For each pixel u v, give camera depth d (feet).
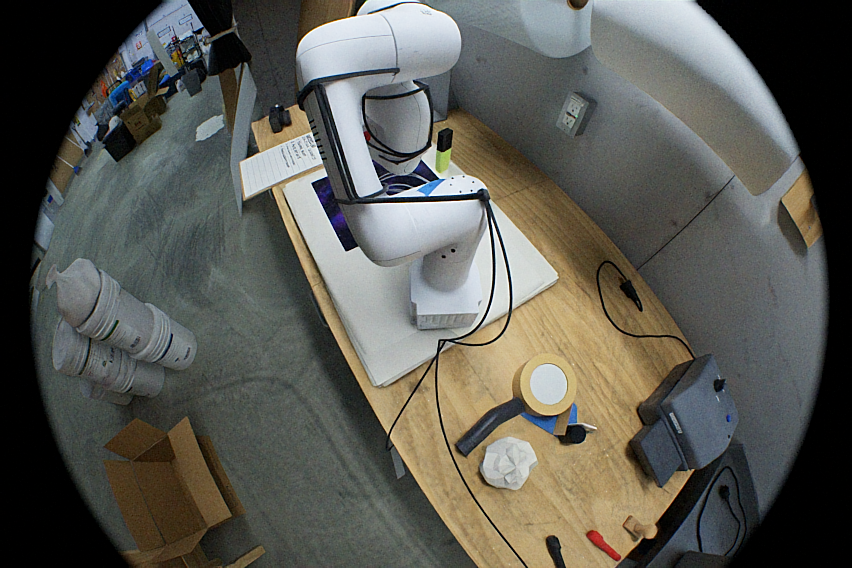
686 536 1.230
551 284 1.940
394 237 0.918
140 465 2.586
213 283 4.963
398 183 2.256
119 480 1.950
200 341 4.431
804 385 0.729
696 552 1.019
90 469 2.643
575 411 1.629
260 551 2.893
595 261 2.153
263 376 4.281
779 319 0.975
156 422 3.643
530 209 2.347
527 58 1.921
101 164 7.669
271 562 2.926
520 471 1.294
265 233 5.529
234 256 5.256
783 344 0.957
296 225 2.157
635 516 1.300
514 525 1.330
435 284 1.503
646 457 1.292
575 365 1.771
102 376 2.504
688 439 1.211
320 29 0.543
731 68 0.338
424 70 0.752
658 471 1.238
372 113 1.153
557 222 2.305
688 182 1.370
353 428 4.052
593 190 2.196
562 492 1.414
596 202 2.234
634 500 1.354
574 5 0.889
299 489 3.564
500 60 2.173
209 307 4.736
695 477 2.060
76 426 2.978
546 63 1.807
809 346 0.694
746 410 1.362
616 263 2.163
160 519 2.232
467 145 2.701
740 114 0.425
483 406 1.643
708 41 0.347
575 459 1.504
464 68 2.631
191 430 2.771
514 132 2.638
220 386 4.126
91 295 1.954
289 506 3.422
